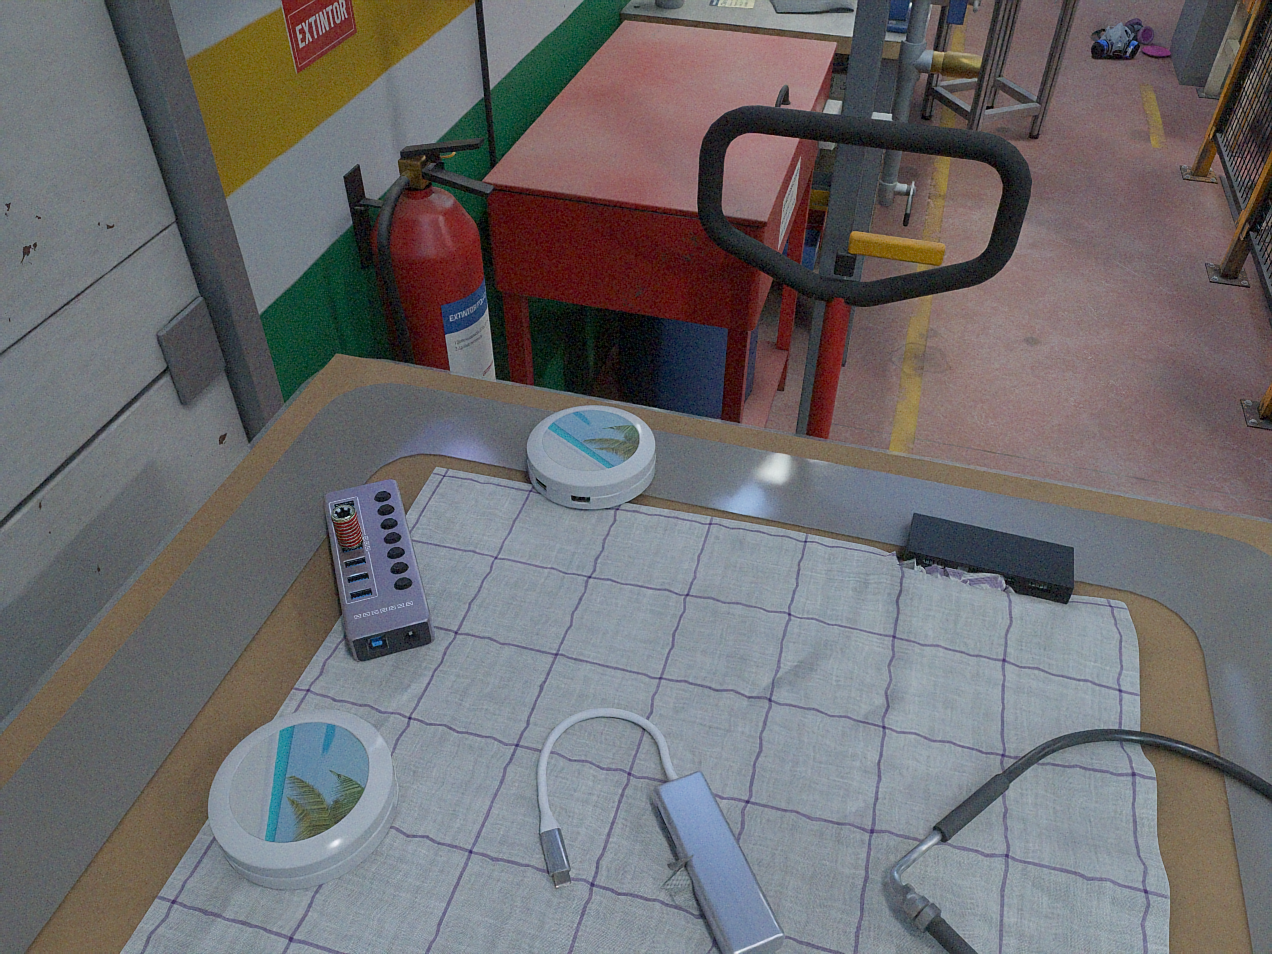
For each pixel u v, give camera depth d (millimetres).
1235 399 2771
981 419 2693
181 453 1027
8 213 774
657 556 674
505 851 519
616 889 504
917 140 1080
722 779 551
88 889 503
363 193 1396
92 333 880
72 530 901
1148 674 608
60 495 880
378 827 513
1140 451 2602
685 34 2219
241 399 1105
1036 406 2738
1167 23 5078
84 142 832
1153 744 564
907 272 3252
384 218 1274
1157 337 2991
